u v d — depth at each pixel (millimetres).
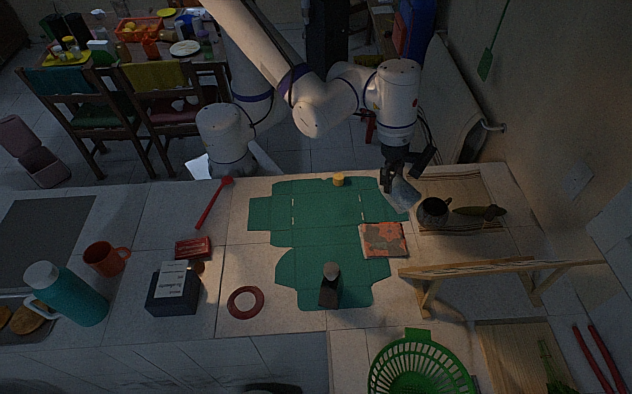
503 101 1375
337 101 844
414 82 806
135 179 2621
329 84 867
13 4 3644
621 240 526
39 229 1239
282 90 856
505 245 1152
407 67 805
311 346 1105
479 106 1571
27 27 3827
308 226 1215
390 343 874
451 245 1157
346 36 2916
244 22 838
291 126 2950
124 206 1294
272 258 1144
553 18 1071
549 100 1112
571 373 912
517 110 1286
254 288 1081
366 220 1224
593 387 891
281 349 1111
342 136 2856
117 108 2162
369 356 951
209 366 1214
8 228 1246
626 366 890
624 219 517
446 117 1658
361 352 957
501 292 1053
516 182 1317
